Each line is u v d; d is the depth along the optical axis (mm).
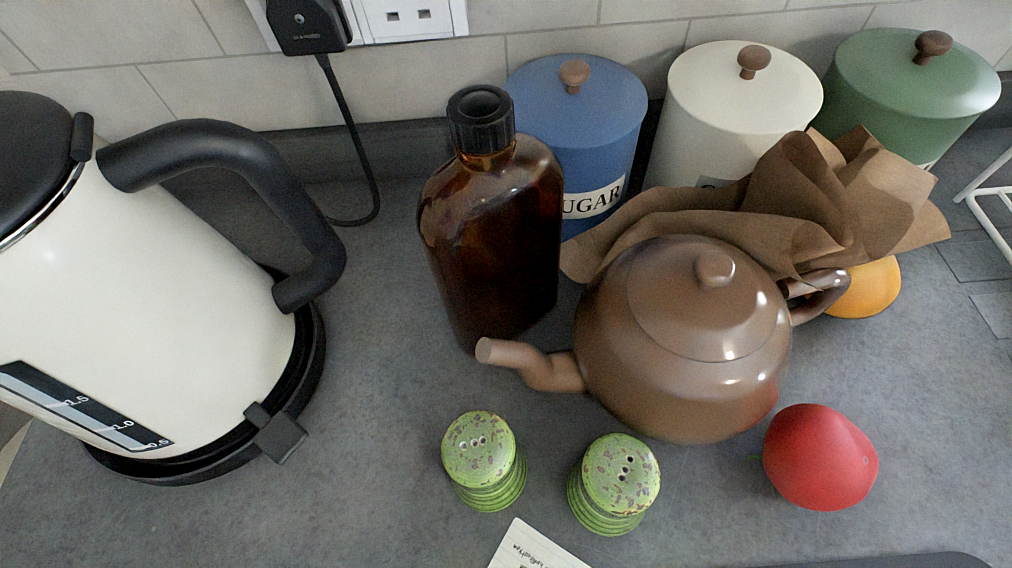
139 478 322
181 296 263
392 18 337
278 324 343
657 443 341
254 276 332
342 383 376
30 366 223
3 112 219
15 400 244
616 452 268
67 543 323
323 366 384
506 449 273
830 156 347
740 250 291
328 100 424
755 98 330
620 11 375
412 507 326
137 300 241
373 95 423
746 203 347
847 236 266
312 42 322
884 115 334
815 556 300
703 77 345
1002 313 383
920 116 321
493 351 266
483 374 375
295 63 393
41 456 356
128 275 235
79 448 358
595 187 357
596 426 349
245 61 388
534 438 347
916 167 329
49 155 206
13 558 320
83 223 214
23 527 330
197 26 362
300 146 450
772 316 266
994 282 399
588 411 355
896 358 367
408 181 490
